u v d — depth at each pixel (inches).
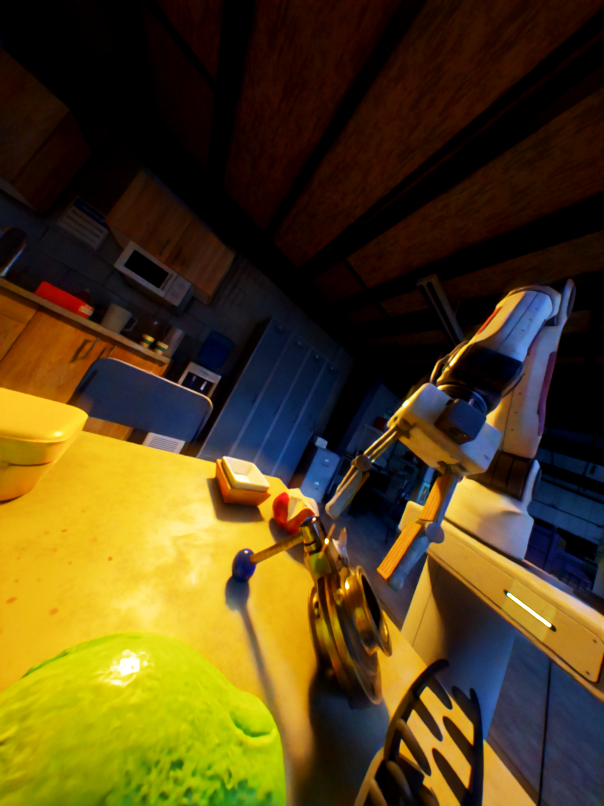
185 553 9.02
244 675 6.08
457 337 74.04
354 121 45.89
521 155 39.88
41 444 7.68
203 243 68.78
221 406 80.02
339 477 146.94
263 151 59.75
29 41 50.86
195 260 68.24
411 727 6.82
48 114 48.64
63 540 7.23
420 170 48.16
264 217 81.12
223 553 10.00
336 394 133.15
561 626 10.51
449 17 31.29
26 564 6.15
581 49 29.23
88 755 2.48
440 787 5.78
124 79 52.06
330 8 34.97
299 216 73.73
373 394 121.91
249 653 6.66
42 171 51.83
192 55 47.83
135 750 2.67
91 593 6.22
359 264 81.09
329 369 103.38
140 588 6.95
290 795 4.54
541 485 788.98
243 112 53.49
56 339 48.38
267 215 79.61
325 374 102.41
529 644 70.58
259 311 96.65
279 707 5.79
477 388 9.28
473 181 46.03
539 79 32.37
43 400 10.15
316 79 42.82
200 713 3.36
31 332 46.16
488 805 5.89
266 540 12.47
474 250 58.13
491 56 32.53
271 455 91.75
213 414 84.87
